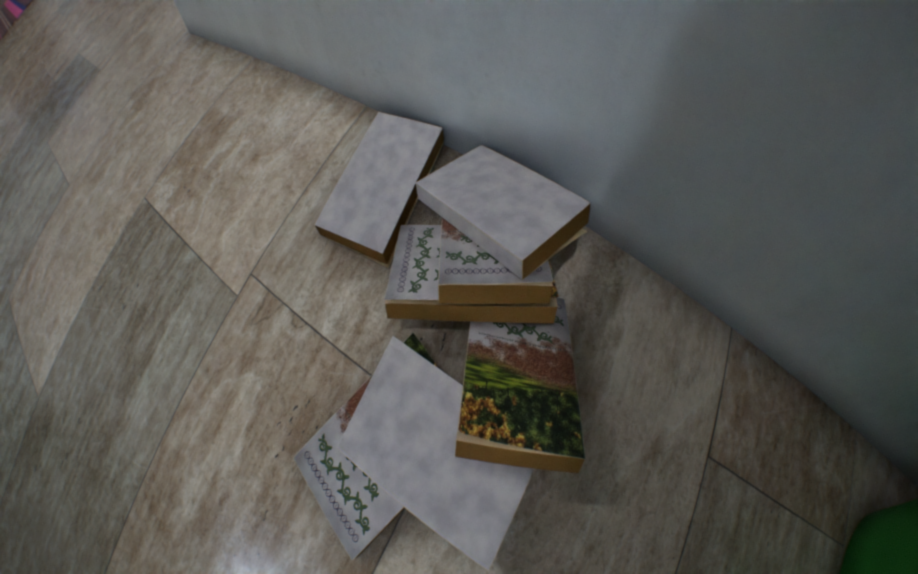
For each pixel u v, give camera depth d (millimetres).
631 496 341
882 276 209
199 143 512
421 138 463
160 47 635
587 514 337
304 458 338
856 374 294
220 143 509
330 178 477
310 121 515
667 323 406
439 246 394
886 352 244
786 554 301
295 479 348
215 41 611
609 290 421
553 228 328
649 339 400
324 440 345
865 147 168
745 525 320
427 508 300
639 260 433
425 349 377
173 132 526
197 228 454
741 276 341
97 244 451
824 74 165
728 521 324
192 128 526
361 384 384
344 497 326
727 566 306
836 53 150
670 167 315
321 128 509
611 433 365
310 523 333
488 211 357
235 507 334
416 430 323
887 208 176
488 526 289
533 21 293
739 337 398
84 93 613
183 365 386
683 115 270
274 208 462
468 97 406
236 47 588
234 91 552
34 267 439
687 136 281
